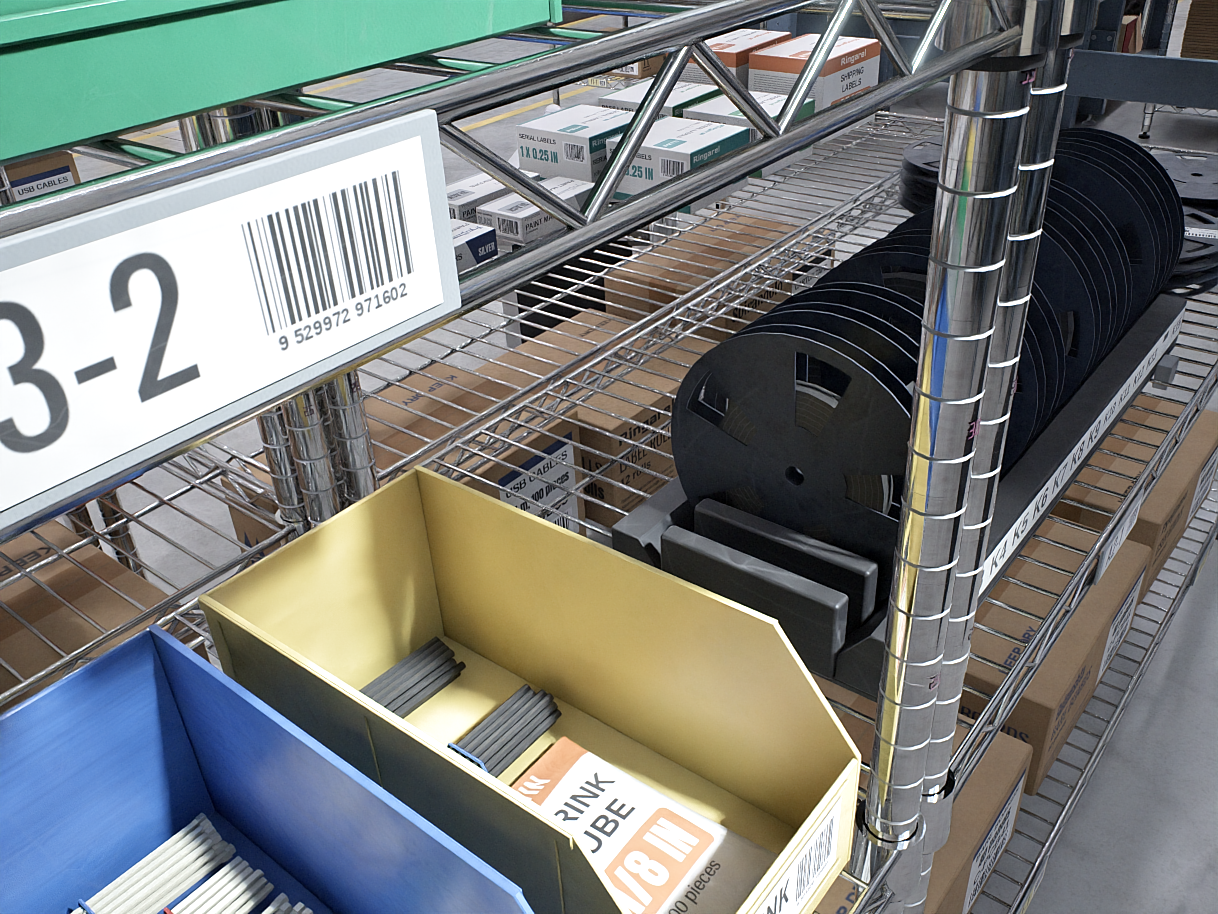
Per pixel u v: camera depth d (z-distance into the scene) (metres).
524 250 0.173
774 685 0.478
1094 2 0.337
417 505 0.595
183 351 0.124
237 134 0.602
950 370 0.377
